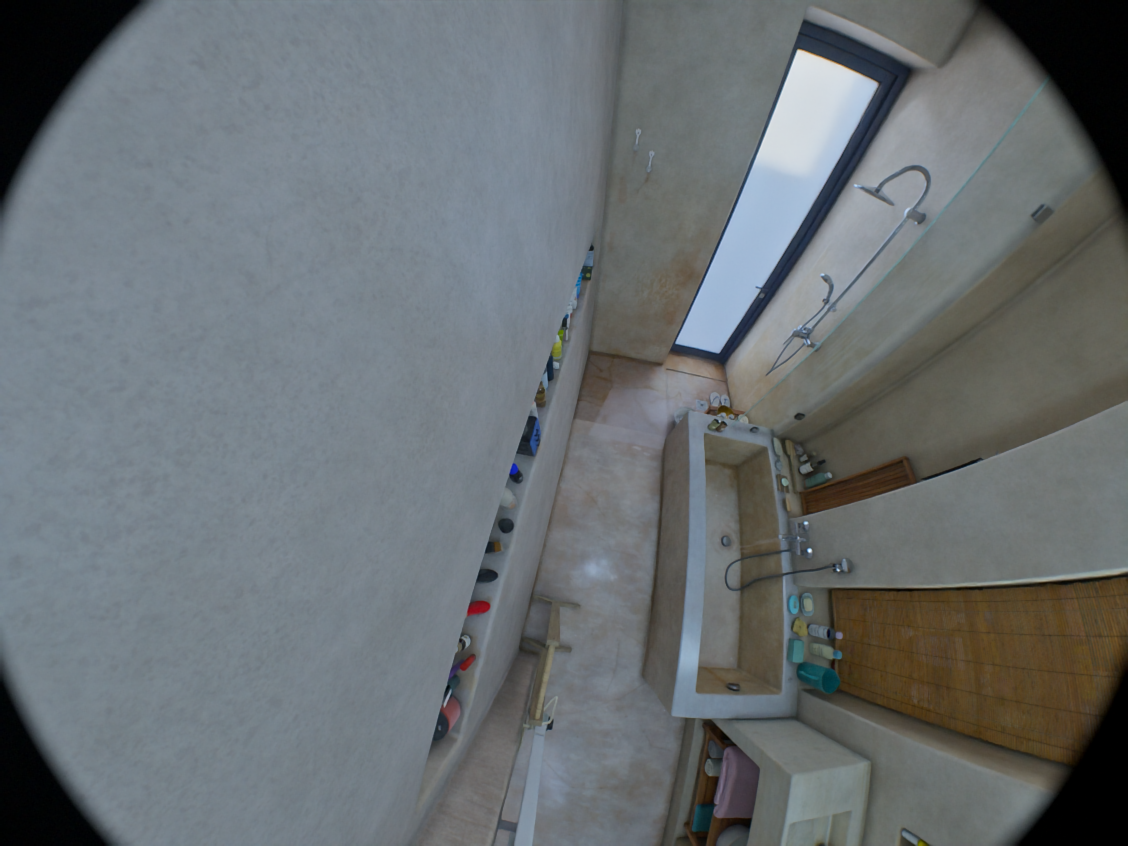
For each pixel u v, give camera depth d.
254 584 0.088
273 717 0.086
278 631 0.099
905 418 0.800
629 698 1.196
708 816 0.725
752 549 1.418
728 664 1.208
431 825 0.266
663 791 0.919
